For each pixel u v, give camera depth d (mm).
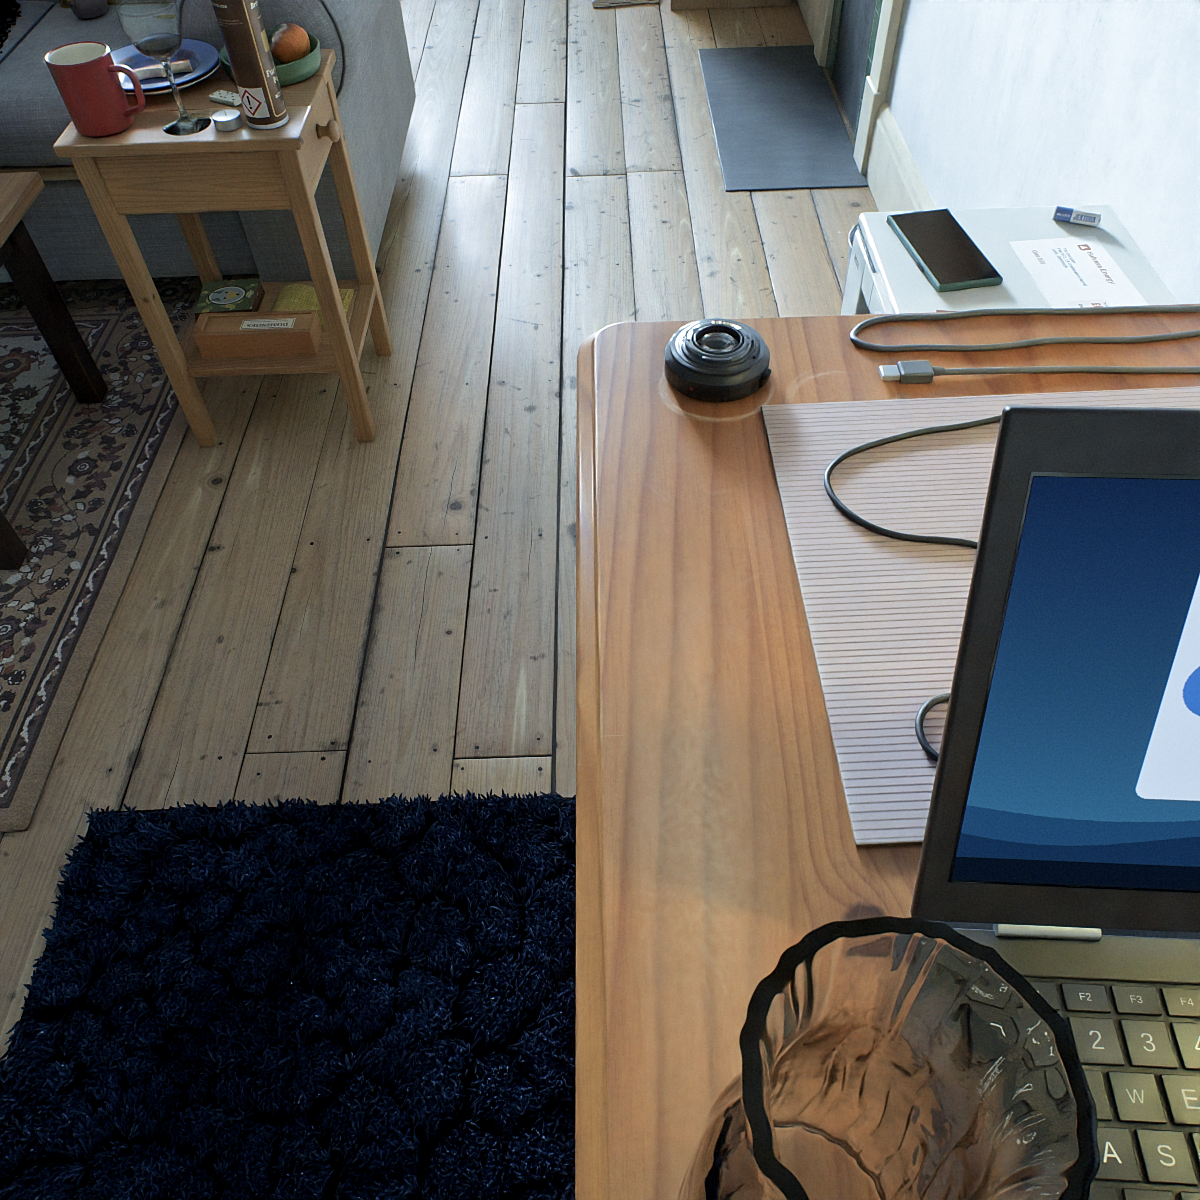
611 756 474
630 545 564
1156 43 1150
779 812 453
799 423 625
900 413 629
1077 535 317
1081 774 358
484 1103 1053
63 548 1618
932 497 579
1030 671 341
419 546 1615
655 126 2570
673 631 523
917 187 2000
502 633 1489
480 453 1755
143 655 1479
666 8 3096
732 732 482
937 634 513
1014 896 386
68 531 1643
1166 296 1031
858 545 555
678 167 2422
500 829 1259
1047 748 354
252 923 1178
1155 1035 370
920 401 636
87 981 1150
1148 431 301
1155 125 1158
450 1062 1073
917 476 591
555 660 1456
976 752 357
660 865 438
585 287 2091
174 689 1437
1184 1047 367
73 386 1830
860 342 678
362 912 1185
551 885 1200
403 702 1412
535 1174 1005
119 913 1200
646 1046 389
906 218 1127
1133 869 376
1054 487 311
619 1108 374
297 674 1449
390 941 1165
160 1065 1085
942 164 1885
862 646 509
